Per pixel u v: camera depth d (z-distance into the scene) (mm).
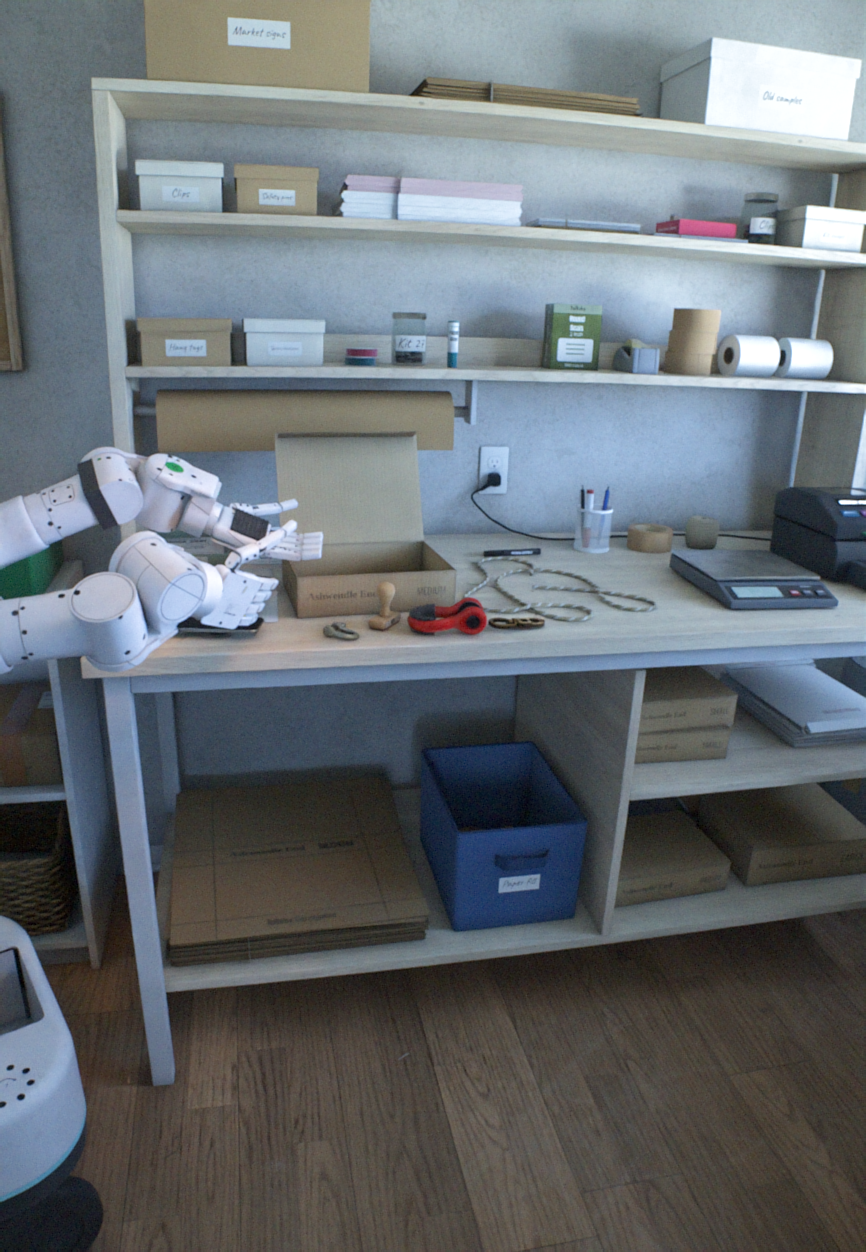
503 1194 1436
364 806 2064
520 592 1674
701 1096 1637
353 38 1514
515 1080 1670
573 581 1757
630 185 1939
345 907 1703
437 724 2317
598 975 1958
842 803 2261
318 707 2233
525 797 2096
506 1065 1705
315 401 1774
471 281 1947
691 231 1803
